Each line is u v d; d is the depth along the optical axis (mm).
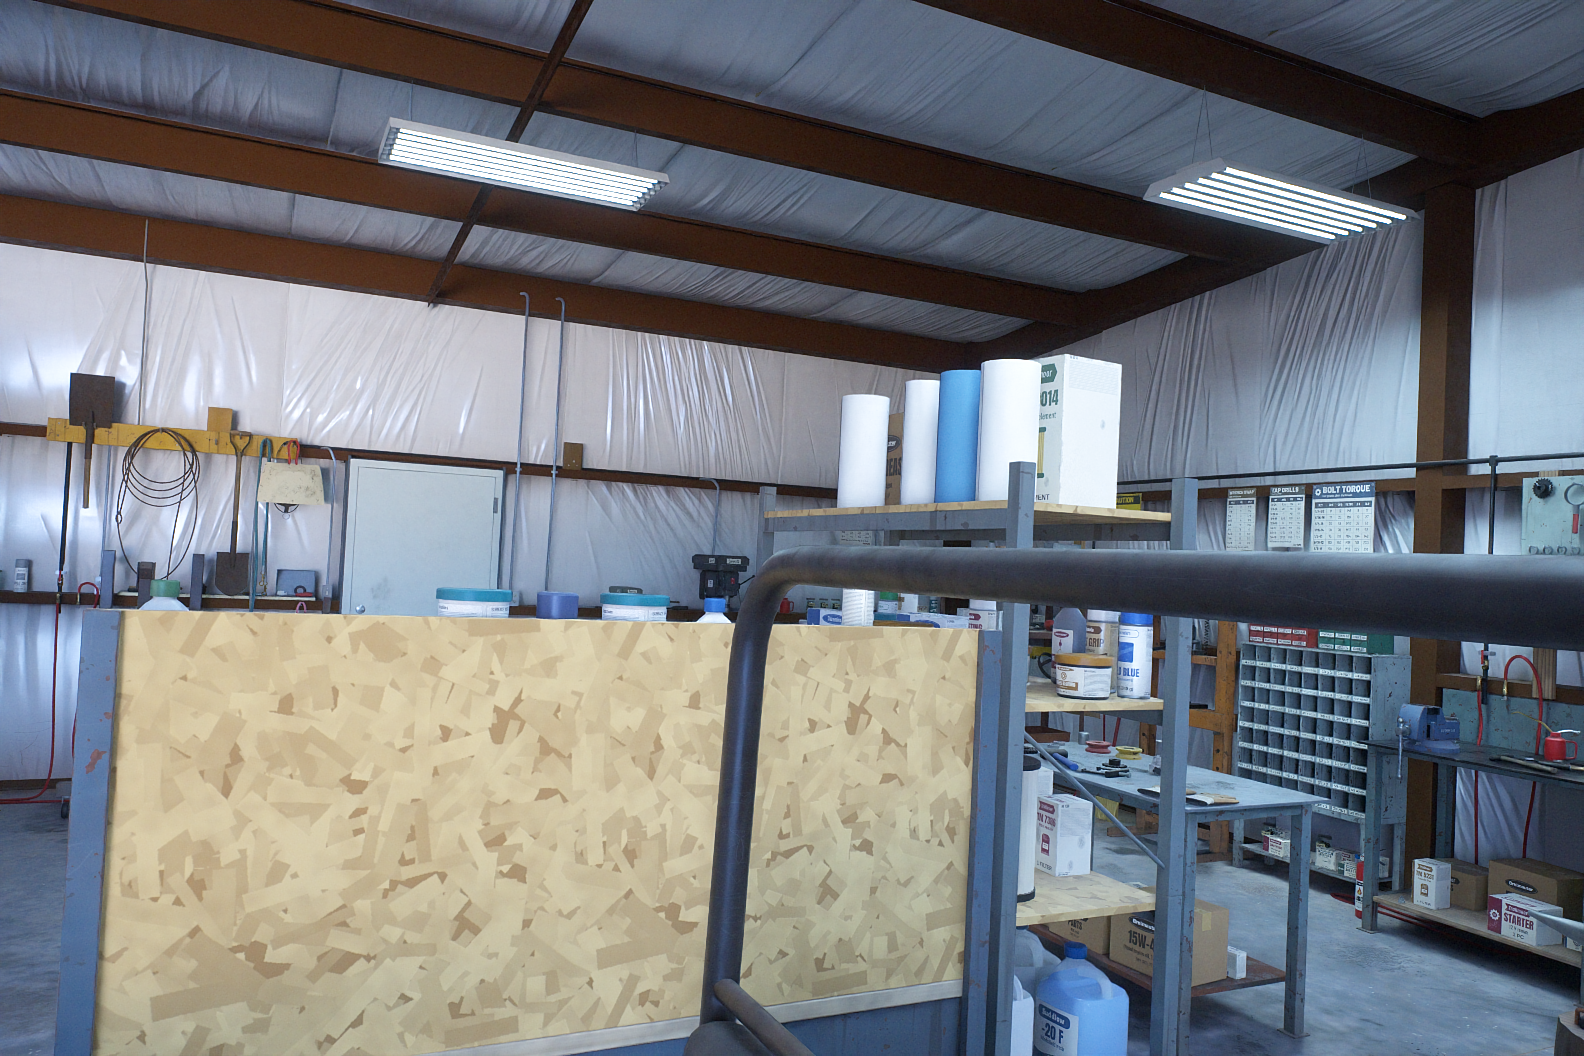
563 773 1688
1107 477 2439
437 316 8083
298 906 1528
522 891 1661
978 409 2334
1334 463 6651
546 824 1676
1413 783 5856
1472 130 5768
